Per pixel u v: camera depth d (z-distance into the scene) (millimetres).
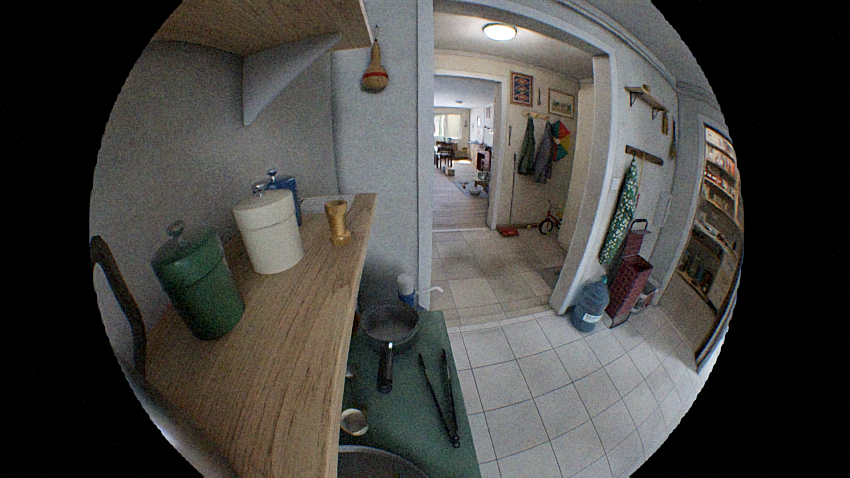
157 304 120
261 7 121
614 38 668
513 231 3018
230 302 140
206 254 117
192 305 105
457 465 255
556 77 2268
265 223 192
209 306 118
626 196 1095
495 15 754
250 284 194
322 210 391
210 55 159
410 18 705
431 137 958
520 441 761
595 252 1378
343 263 239
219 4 69
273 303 174
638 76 777
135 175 91
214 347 115
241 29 149
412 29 734
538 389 1058
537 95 2396
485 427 889
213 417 63
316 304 179
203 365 96
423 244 1190
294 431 78
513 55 1991
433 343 554
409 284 992
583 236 1361
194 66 137
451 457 273
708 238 1201
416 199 1093
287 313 166
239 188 314
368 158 986
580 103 1902
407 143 973
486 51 2014
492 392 1102
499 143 2680
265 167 399
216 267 128
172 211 161
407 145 977
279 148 454
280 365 119
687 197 993
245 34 167
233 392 88
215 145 236
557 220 2942
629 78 798
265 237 197
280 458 58
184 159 175
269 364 117
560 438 698
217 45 155
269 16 149
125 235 80
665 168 1108
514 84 2325
